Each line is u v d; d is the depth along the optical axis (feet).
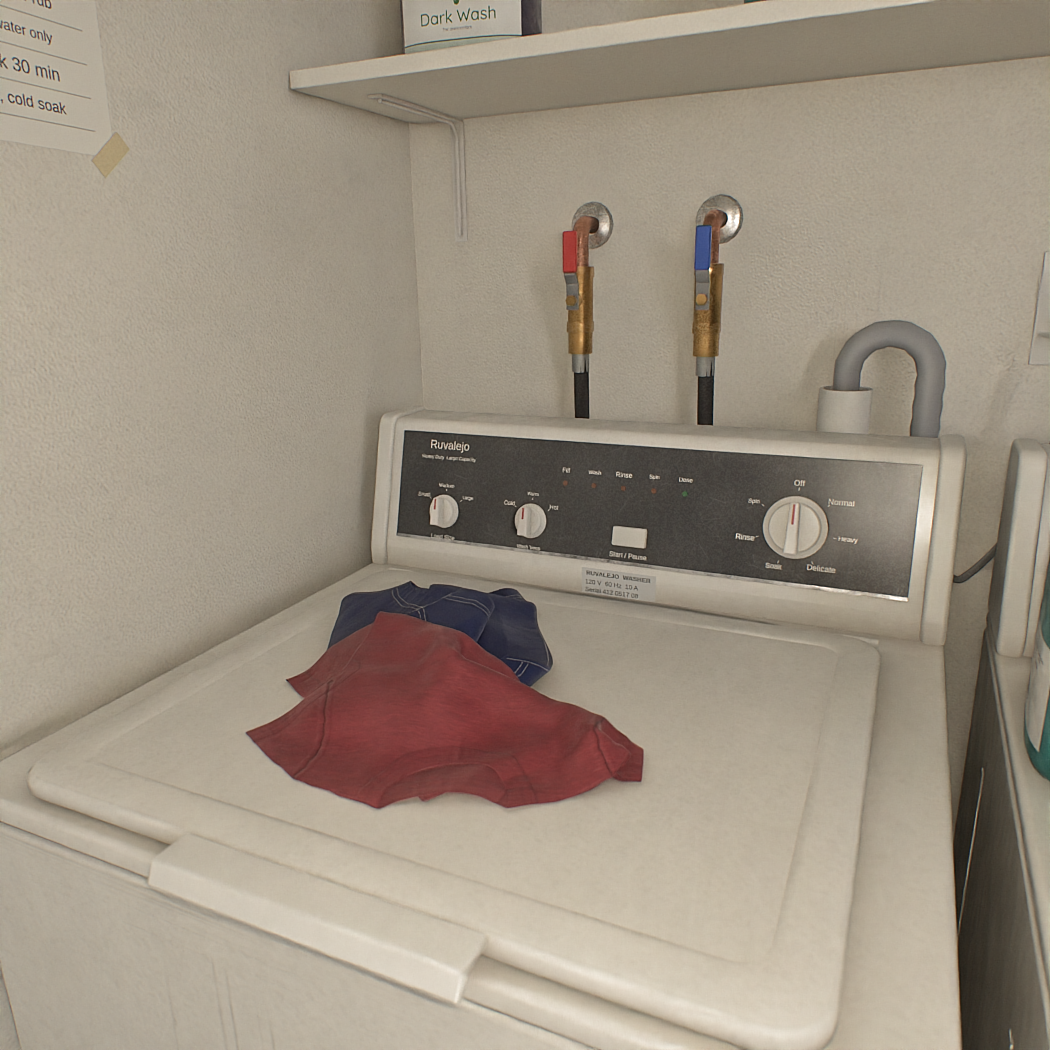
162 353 2.770
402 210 3.937
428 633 2.365
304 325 3.394
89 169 2.465
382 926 1.504
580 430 3.231
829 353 3.405
